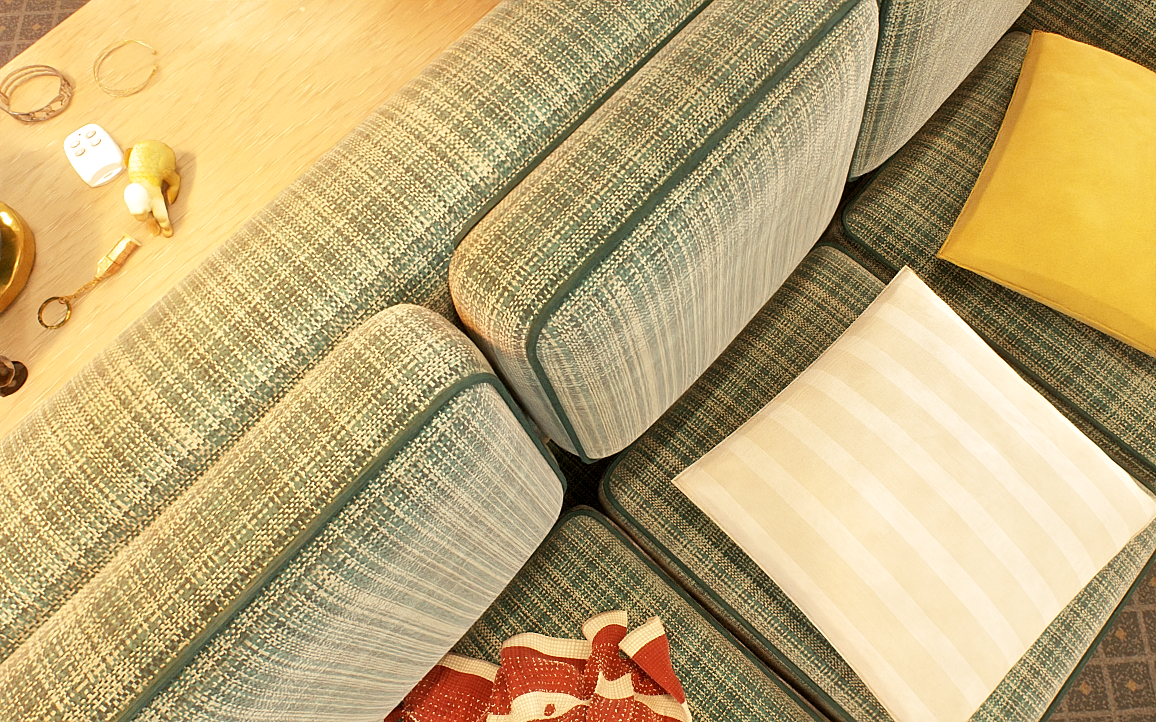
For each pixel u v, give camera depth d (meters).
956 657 0.779
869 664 0.798
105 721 0.496
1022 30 1.172
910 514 0.800
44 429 0.564
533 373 0.649
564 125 0.645
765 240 0.760
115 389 0.567
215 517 0.538
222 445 0.566
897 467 0.815
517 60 0.646
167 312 0.593
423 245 0.608
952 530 0.796
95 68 0.742
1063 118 0.962
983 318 1.016
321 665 0.588
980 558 0.791
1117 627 1.296
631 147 0.619
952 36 0.829
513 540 0.737
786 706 0.874
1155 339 0.911
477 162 0.620
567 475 1.112
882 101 0.862
